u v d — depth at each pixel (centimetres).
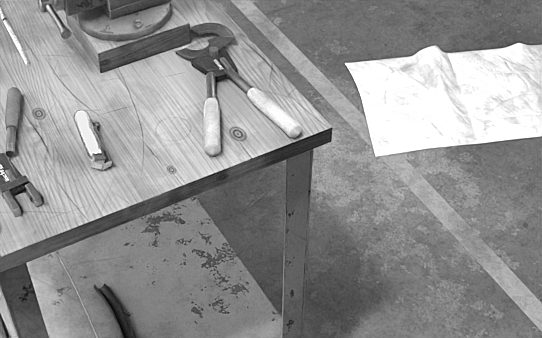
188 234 211.4
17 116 143.9
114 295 198.2
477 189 256.6
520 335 220.3
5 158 138.5
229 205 251.1
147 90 151.6
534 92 288.3
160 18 156.2
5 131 144.0
